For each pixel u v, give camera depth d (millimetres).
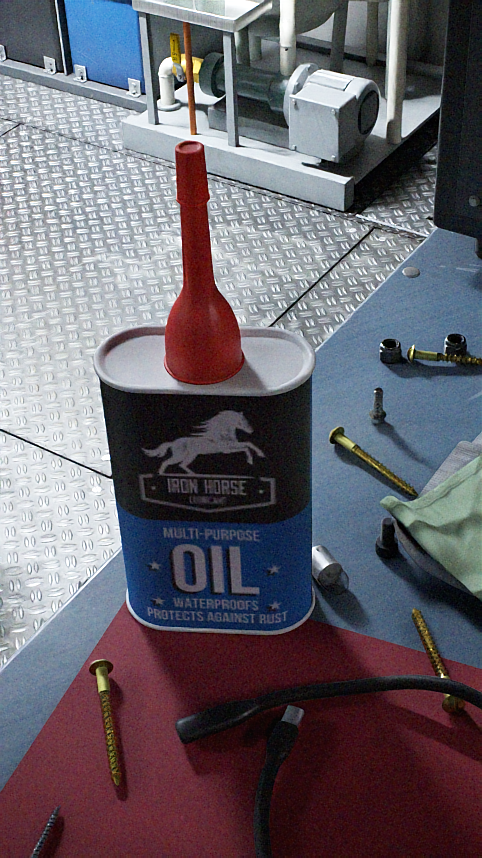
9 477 2064
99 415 2180
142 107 3064
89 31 3061
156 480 602
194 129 2815
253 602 652
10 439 2139
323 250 2564
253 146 2804
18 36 3205
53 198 2767
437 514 723
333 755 606
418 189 2743
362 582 696
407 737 613
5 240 2638
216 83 2808
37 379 2265
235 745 613
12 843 576
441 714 623
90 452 2105
